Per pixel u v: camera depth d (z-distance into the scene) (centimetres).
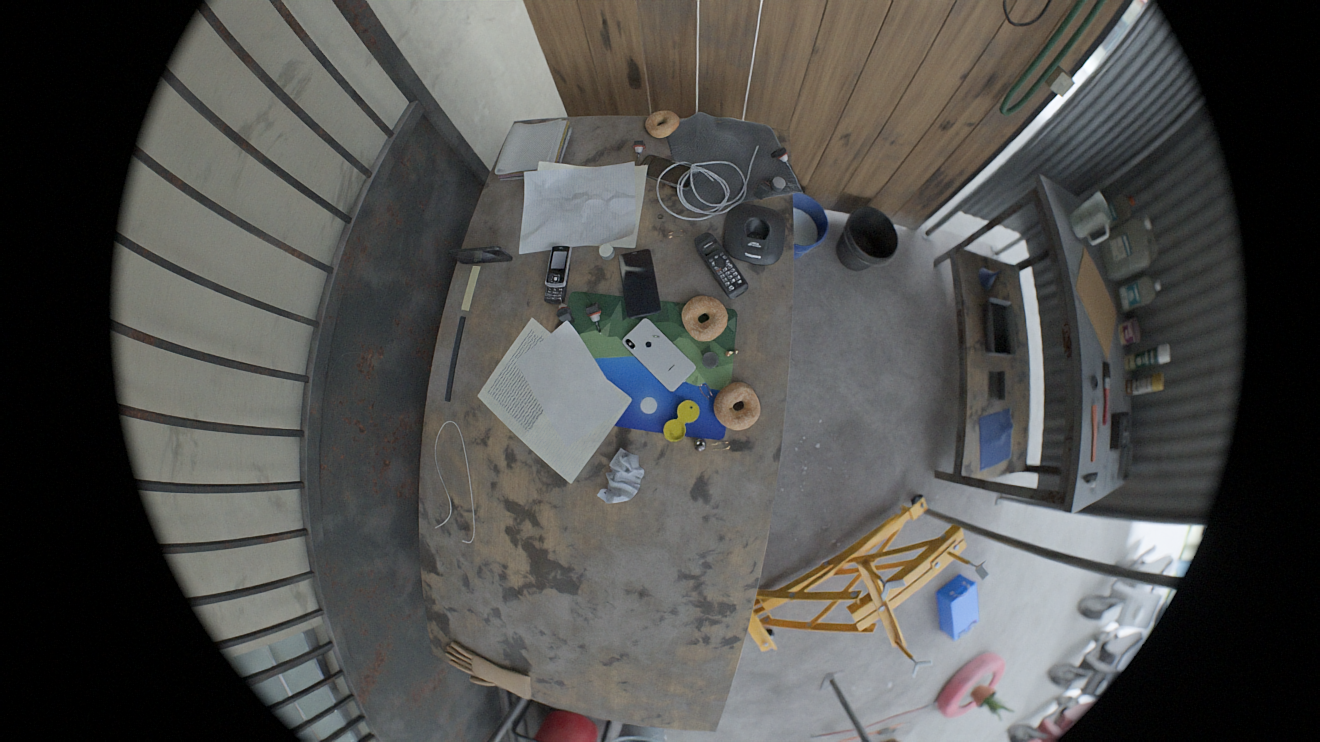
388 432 66.9
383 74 51.1
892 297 149.8
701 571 54.9
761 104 102.4
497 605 52.0
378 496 59.4
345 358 53.4
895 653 98.2
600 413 63.3
